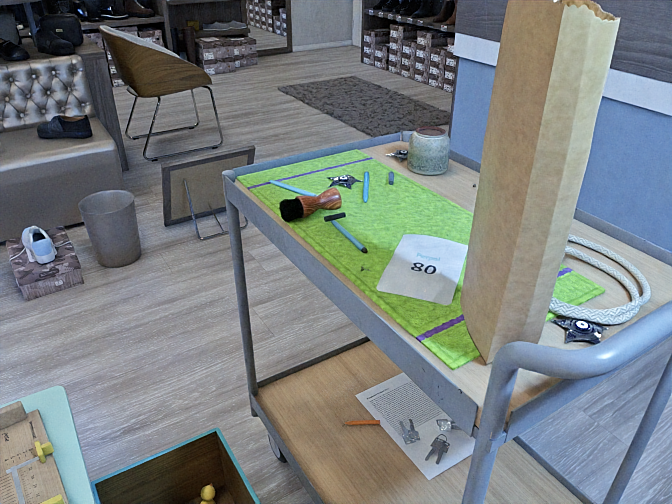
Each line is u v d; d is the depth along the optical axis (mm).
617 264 821
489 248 591
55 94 2596
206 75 3164
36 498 831
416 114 4004
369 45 5372
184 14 5212
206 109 4159
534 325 590
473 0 2267
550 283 561
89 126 2450
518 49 487
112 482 1161
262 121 3907
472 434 579
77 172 2392
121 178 2528
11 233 2380
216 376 1717
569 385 597
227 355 1801
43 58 2648
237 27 5371
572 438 1510
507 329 595
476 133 2517
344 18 6190
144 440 1499
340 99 4333
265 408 1348
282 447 1250
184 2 4954
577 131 470
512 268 553
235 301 2057
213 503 1280
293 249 855
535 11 452
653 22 1670
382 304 728
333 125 3834
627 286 758
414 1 4918
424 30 4742
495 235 575
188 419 1566
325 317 1977
